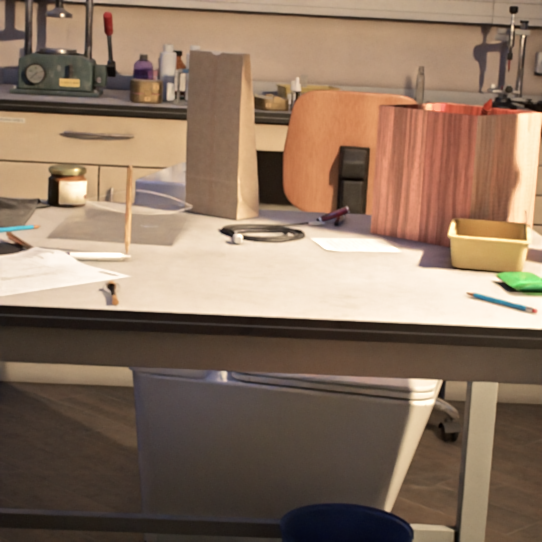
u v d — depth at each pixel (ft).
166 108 13.509
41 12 15.413
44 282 6.271
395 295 6.404
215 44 15.532
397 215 7.955
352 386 9.585
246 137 8.287
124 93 14.997
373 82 15.660
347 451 9.711
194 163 8.393
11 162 13.632
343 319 5.877
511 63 15.665
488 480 8.827
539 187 13.824
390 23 15.544
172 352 6.055
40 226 7.663
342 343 6.069
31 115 13.550
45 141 13.601
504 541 10.682
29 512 8.844
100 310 5.837
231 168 8.238
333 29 15.539
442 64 15.645
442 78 15.674
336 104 11.745
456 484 11.895
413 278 6.821
